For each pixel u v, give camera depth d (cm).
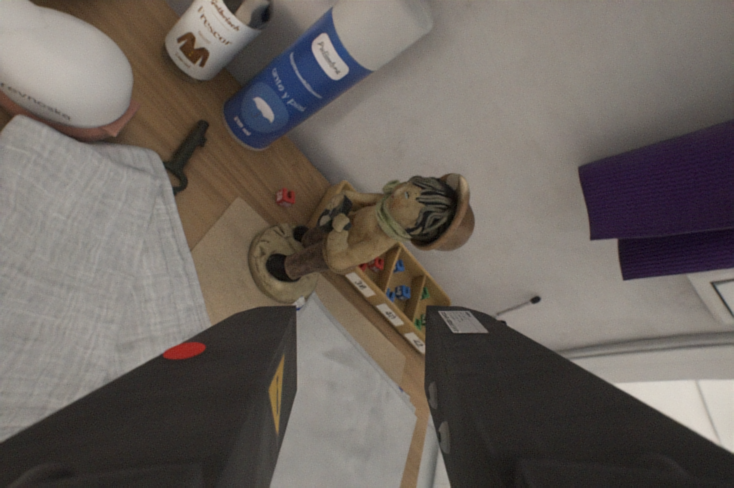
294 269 36.5
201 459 6.3
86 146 29.9
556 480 5.1
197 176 37.7
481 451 6.9
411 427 47.6
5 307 25.1
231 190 39.9
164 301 31.6
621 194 37.4
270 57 43.8
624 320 54.7
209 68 38.5
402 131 45.2
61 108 27.1
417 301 52.1
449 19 37.1
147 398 7.9
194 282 34.3
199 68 38.3
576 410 7.6
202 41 36.2
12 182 25.4
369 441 42.4
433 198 28.9
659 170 35.8
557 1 34.5
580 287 53.0
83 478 5.2
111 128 29.9
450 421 9.2
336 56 33.8
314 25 34.6
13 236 25.2
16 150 25.9
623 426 7.3
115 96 28.1
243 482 7.2
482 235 51.6
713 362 53.7
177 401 7.7
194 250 35.2
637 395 146.4
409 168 48.0
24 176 26.0
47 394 25.5
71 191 28.5
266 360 9.1
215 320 34.7
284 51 36.8
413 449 47.2
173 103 38.4
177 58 37.9
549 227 48.4
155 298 31.4
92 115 28.2
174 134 37.4
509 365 9.1
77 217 28.9
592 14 34.5
